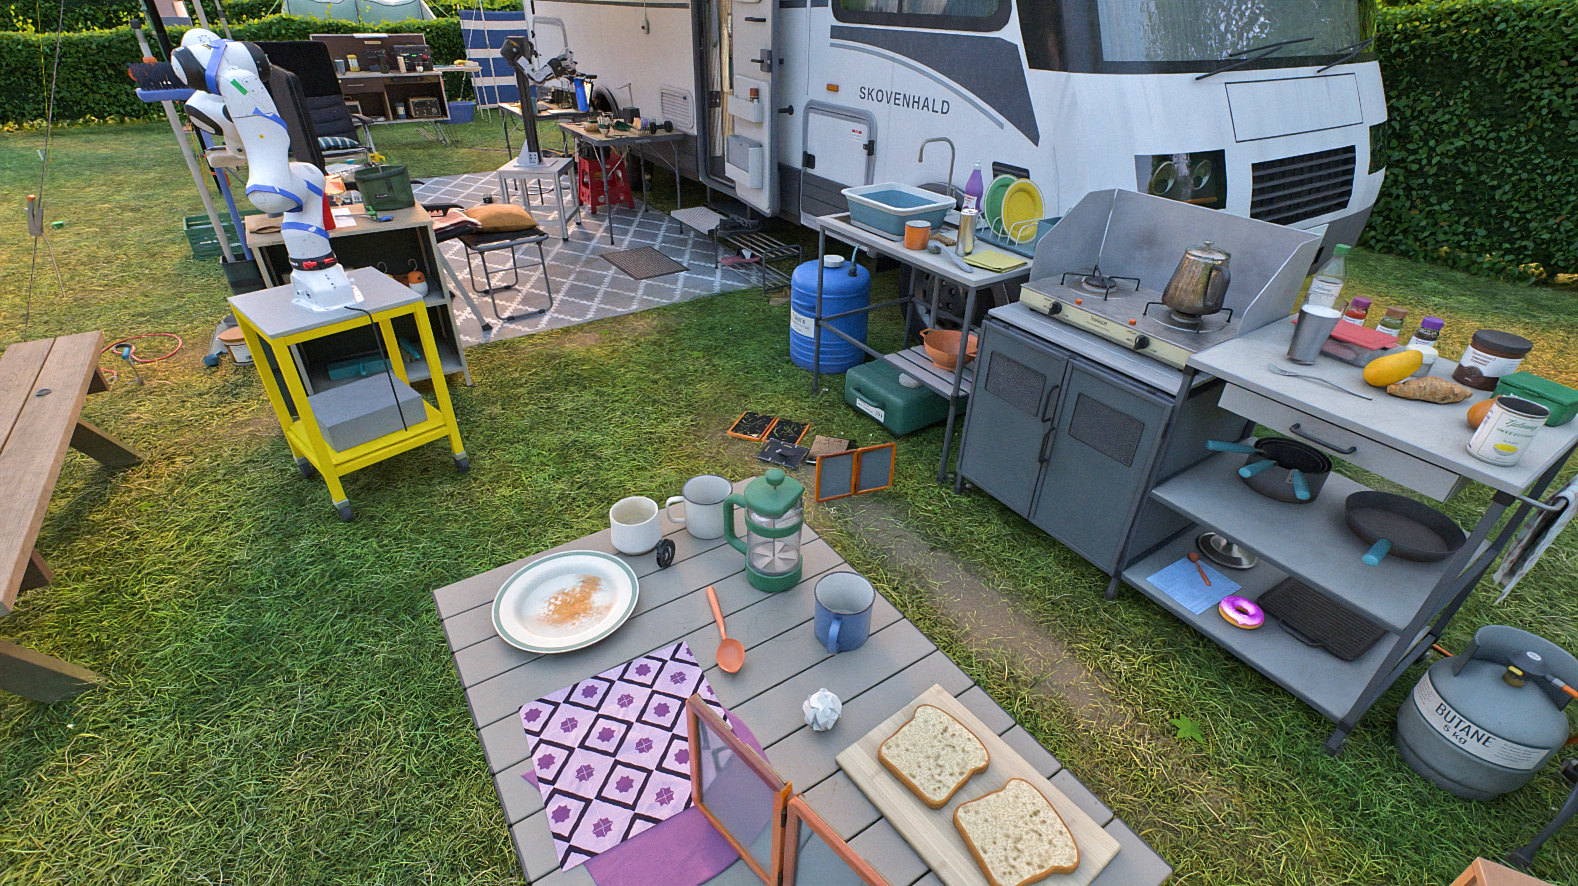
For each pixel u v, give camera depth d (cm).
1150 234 221.2
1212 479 193.3
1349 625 187.5
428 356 234.5
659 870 77.6
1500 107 432.8
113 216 533.3
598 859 78.5
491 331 366.8
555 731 91.8
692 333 369.5
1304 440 153.6
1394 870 146.3
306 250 210.2
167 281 419.7
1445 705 156.6
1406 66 463.4
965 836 79.3
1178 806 157.8
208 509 238.6
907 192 279.0
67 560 217.8
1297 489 167.7
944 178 307.6
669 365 338.8
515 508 241.5
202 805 153.9
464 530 233.3
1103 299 206.2
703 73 458.5
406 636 194.7
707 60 452.9
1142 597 211.2
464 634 105.4
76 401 214.2
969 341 264.2
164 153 728.9
